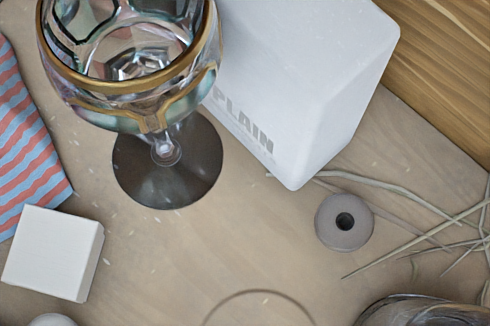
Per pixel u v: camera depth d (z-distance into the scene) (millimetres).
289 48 318
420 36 412
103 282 447
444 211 461
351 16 324
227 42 347
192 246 455
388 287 448
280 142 399
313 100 314
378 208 461
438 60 417
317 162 432
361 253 455
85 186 468
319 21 323
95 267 448
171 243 456
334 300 445
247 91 379
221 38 301
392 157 475
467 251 453
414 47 426
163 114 294
